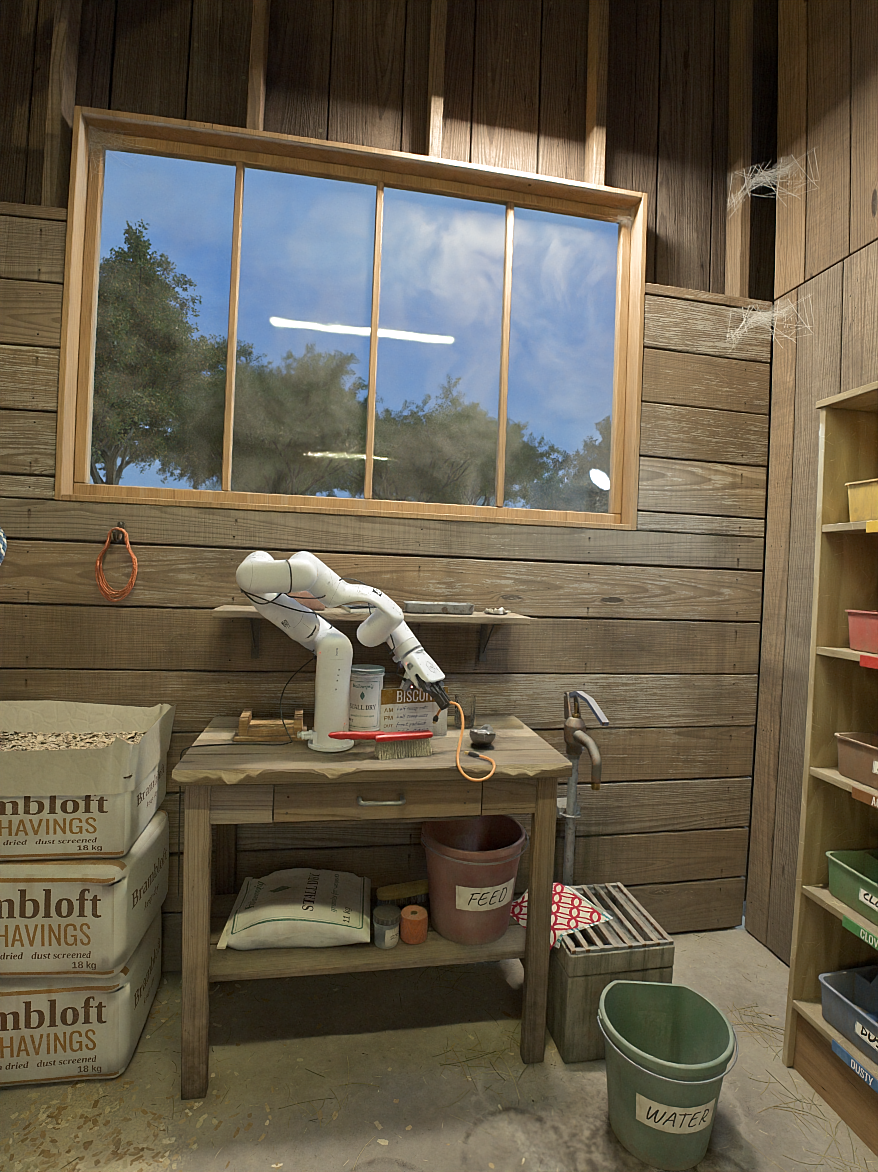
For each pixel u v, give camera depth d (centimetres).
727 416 217.2
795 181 209.1
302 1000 178.4
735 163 222.7
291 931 157.2
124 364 1745.9
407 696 170.0
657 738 214.9
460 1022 172.0
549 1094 147.9
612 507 218.2
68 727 176.0
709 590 217.3
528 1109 143.3
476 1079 151.9
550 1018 168.1
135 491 188.6
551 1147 133.3
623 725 212.3
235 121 195.0
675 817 216.9
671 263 224.4
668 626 214.6
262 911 159.1
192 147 189.2
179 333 1763.0
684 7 223.4
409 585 197.4
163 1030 163.4
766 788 215.1
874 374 176.2
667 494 213.6
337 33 200.2
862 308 180.7
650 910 216.1
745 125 219.1
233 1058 155.2
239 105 195.1
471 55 208.8
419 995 182.8
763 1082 152.4
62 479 178.0
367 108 202.7
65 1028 141.4
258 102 187.6
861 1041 138.6
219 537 186.3
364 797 148.4
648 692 213.7
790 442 209.7
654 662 214.0
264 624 189.3
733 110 224.1
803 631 201.1
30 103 184.1
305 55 198.5
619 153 219.7
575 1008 157.5
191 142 188.9
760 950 210.1
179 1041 159.9
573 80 215.9
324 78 199.8
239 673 188.2
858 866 154.8
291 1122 137.2
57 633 178.4
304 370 1478.6
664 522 213.5
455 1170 127.2
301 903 163.1
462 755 157.1
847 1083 140.3
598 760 180.1
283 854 191.9
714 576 217.5
